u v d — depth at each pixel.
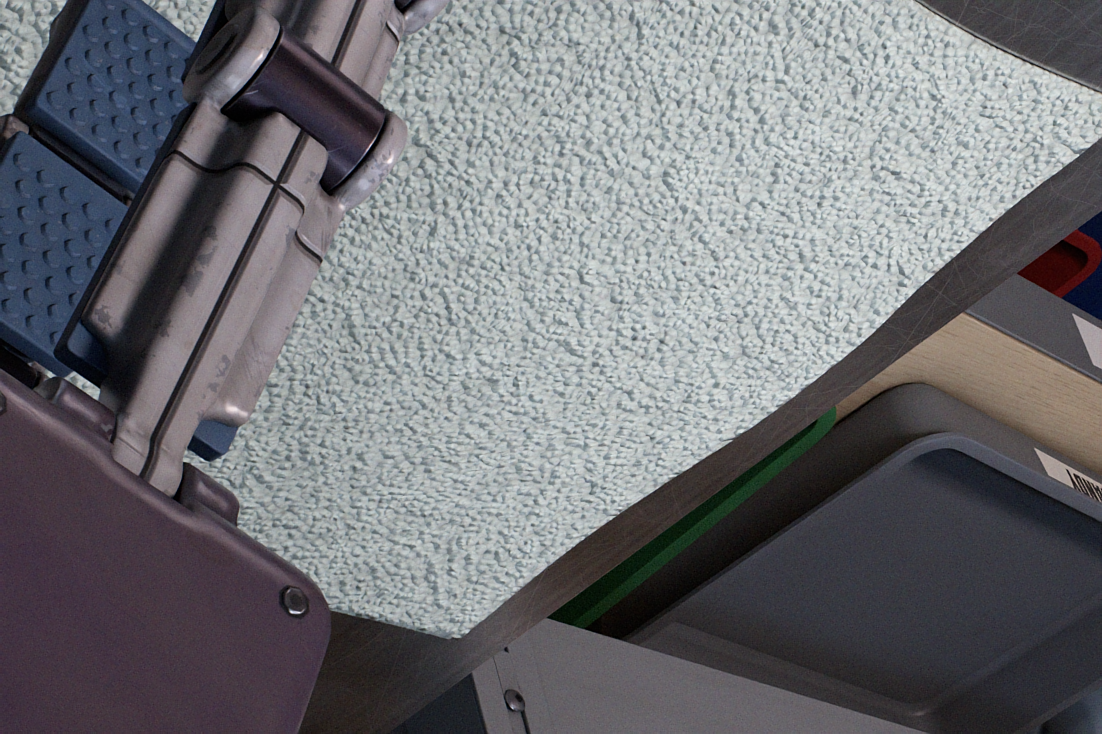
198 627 0.308
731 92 0.671
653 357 0.754
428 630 0.834
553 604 0.848
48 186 0.417
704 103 0.671
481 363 0.730
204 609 0.309
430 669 0.857
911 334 0.789
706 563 1.581
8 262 0.406
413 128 0.644
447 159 0.657
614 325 0.736
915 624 1.796
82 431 0.307
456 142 0.653
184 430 0.326
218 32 0.360
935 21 0.673
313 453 0.739
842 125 0.696
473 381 0.736
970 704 1.889
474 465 0.769
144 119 0.437
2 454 0.296
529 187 0.676
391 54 0.382
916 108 0.700
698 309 0.742
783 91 0.677
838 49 0.670
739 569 1.558
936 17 0.672
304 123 0.355
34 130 0.427
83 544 0.300
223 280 0.337
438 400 0.738
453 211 0.674
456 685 0.958
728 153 0.690
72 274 0.414
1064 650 1.859
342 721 0.865
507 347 0.728
